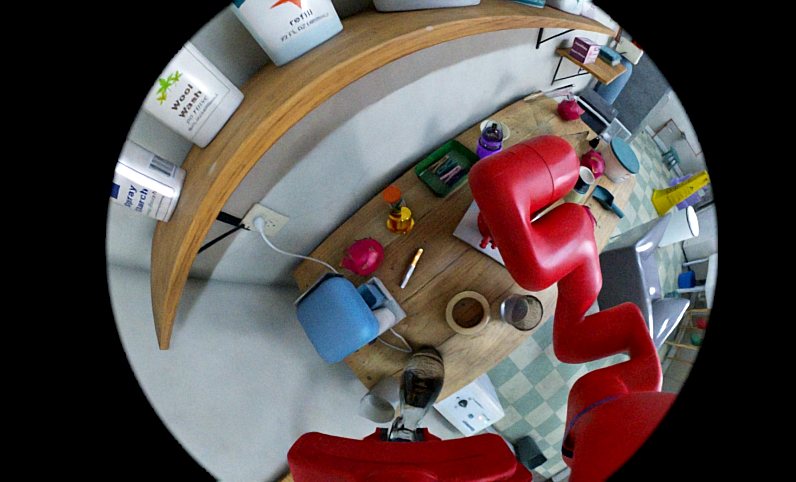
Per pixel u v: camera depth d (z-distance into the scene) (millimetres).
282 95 81
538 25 88
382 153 467
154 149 75
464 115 521
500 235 226
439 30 81
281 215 391
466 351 444
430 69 308
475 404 691
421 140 516
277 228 411
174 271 80
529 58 381
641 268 488
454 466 85
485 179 200
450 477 70
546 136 193
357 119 332
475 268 483
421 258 512
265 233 391
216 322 282
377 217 557
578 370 1002
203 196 79
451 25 79
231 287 391
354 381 570
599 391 98
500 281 465
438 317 475
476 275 479
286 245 489
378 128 387
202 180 86
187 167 114
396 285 510
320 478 57
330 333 254
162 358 99
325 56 86
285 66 101
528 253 197
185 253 84
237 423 157
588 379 137
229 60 88
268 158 267
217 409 143
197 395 125
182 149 122
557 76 553
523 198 185
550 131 518
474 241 486
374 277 487
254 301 447
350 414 424
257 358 328
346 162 414
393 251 529
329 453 91
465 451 103
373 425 446
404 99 353
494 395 798
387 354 476
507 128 503
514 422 1013
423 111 418
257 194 304
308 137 294
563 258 194
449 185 532
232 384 217
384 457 98
